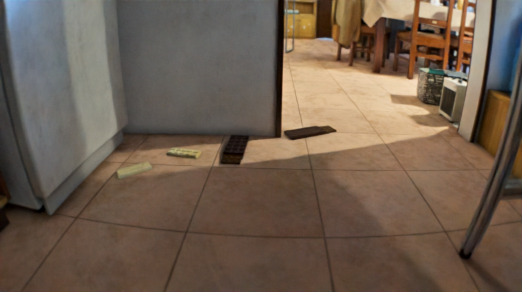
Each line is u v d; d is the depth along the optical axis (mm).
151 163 1081
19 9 516
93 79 923
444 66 2515
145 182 958
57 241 655
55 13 661
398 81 2480
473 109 1232
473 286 519
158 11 1115
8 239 619
